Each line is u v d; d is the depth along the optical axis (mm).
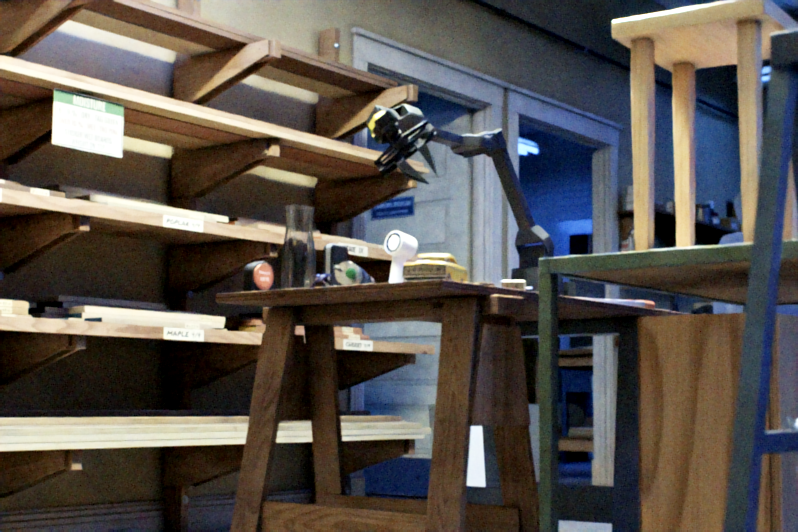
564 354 8066
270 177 5243
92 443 3751
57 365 4356
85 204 3778
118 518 4503
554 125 7049
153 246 4724
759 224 1762
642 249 2380
